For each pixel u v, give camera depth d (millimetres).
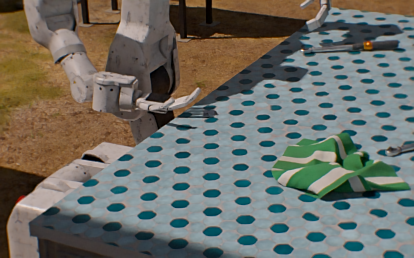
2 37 5564
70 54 2536
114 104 2457
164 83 2754
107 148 3187
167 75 2772
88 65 2536
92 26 5730
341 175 1988
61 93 4698
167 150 2251
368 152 2212
